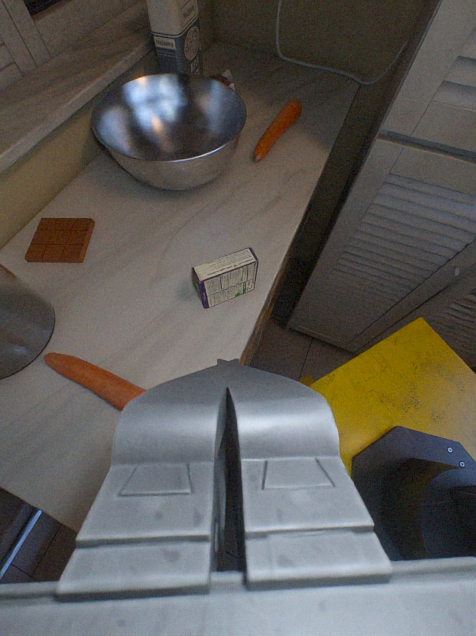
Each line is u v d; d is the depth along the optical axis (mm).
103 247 433
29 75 452
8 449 306
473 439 376
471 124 391
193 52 538
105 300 391
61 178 485
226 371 89
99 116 436
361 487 341
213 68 686
